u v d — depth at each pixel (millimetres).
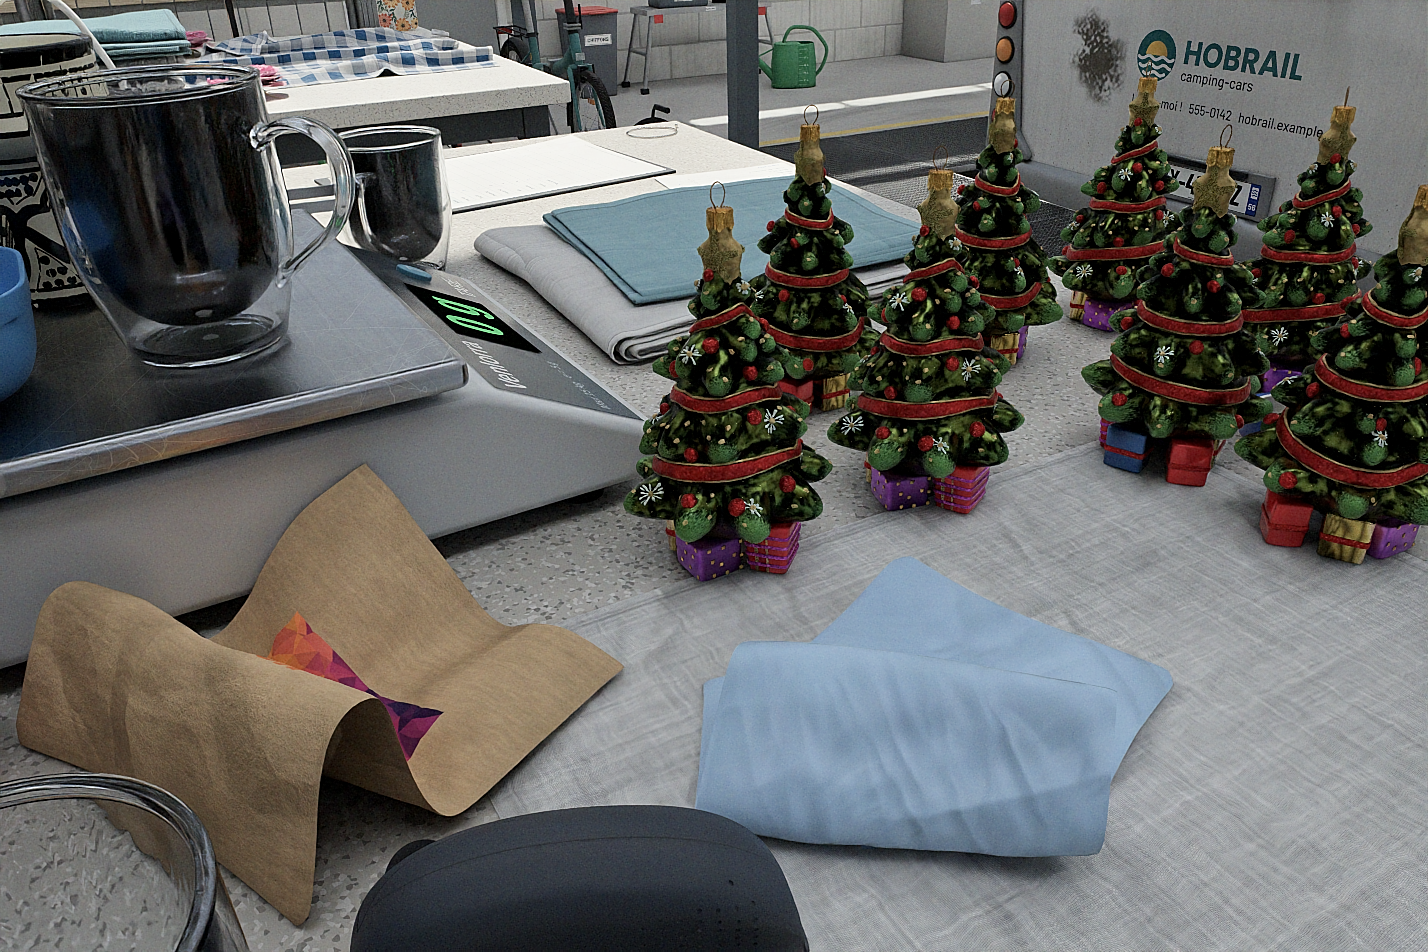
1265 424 495
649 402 629
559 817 253
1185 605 438
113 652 356
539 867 237
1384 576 451
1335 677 396
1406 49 3184
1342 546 458
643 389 646
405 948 231
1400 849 326
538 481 490
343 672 399
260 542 434
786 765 328
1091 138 4345
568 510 522
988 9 7807
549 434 483
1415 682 392
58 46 465
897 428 484
